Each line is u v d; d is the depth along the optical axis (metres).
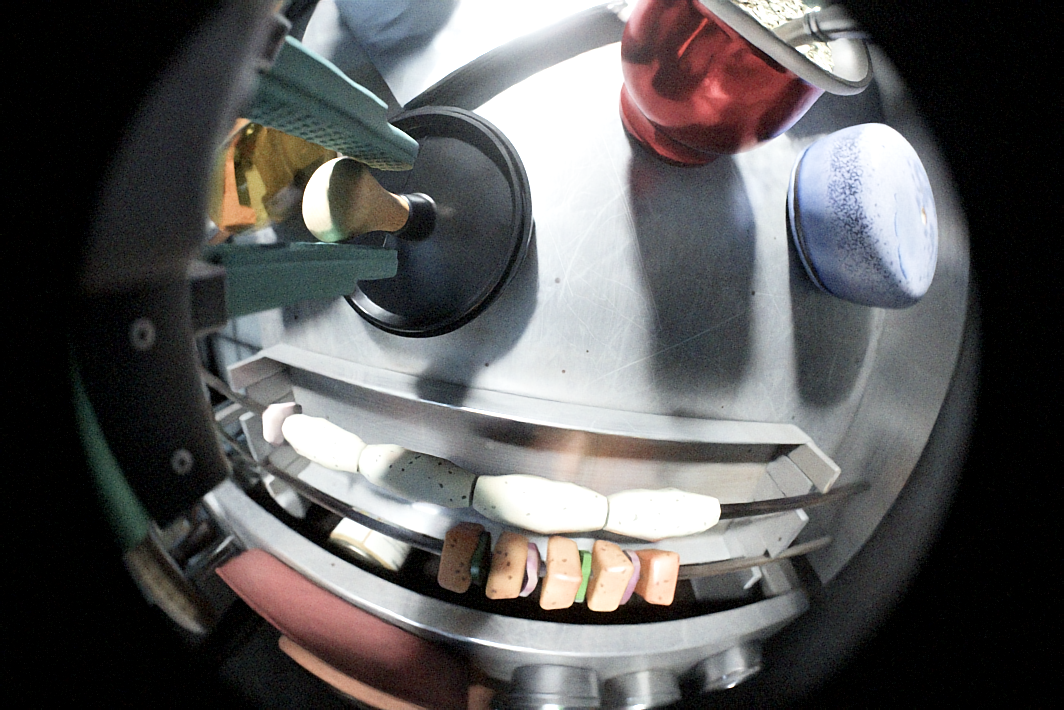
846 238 0.076
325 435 0.131
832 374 0.140
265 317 0.193
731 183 0.124
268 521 0.166
